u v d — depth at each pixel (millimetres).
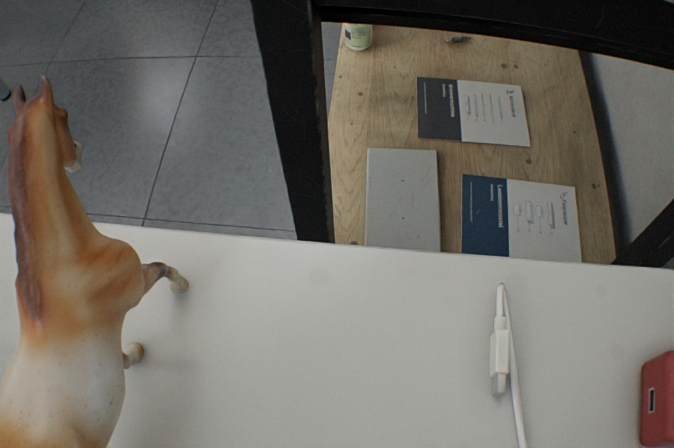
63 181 185
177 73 1362
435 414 271
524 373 279
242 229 1149
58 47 1447
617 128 958
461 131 949
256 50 1388
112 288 196
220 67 1364
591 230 860
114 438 265
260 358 287
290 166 545
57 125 191
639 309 292
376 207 870
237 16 1456
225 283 306
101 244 197
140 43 1426
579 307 294
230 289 305
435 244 838
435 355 285
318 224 657
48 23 1509
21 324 171
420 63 1030
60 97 1348
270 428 269
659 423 233
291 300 301
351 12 410
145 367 284
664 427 227
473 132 948
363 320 295
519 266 307
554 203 880
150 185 1205
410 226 853
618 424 261
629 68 893
